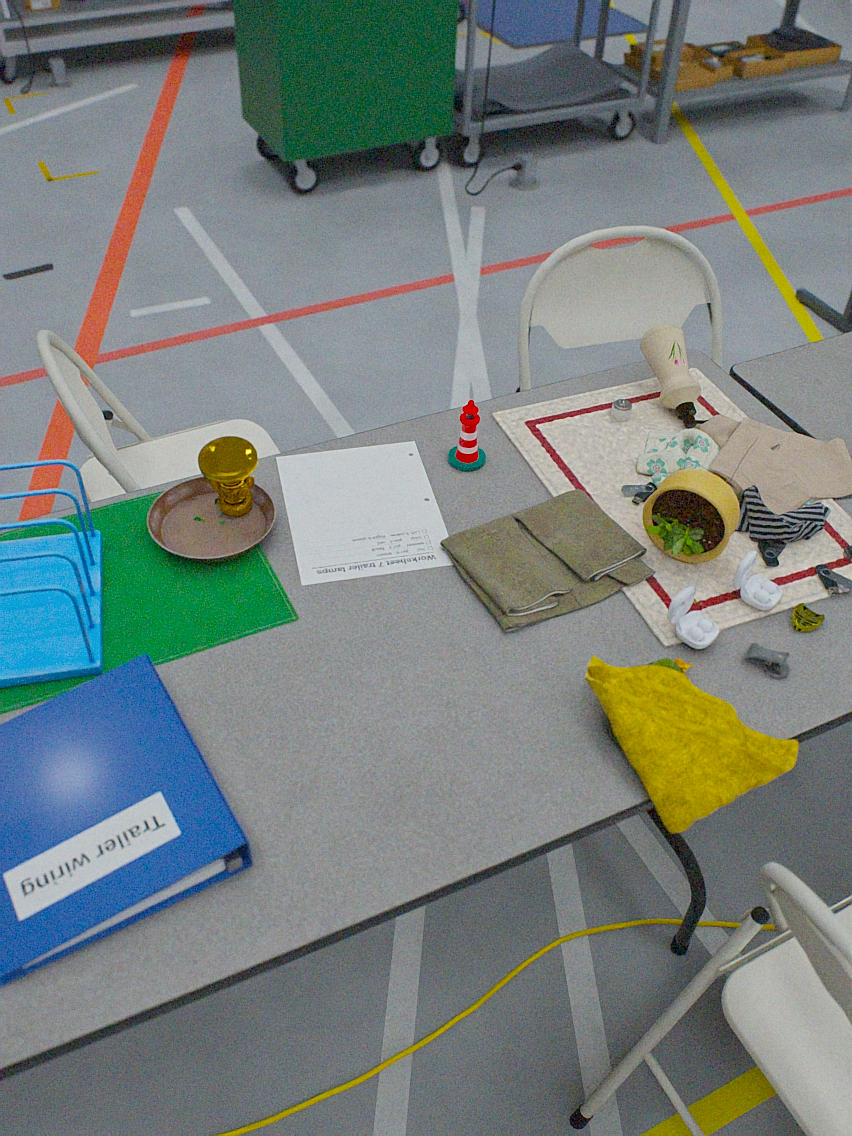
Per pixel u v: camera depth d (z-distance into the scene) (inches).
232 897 42.27
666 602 54.89
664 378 66.19
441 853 44.07
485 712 49.51
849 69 180.70
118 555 56.14
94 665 49.71
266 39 138.68
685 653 52.60
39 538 55.82
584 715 49.58
